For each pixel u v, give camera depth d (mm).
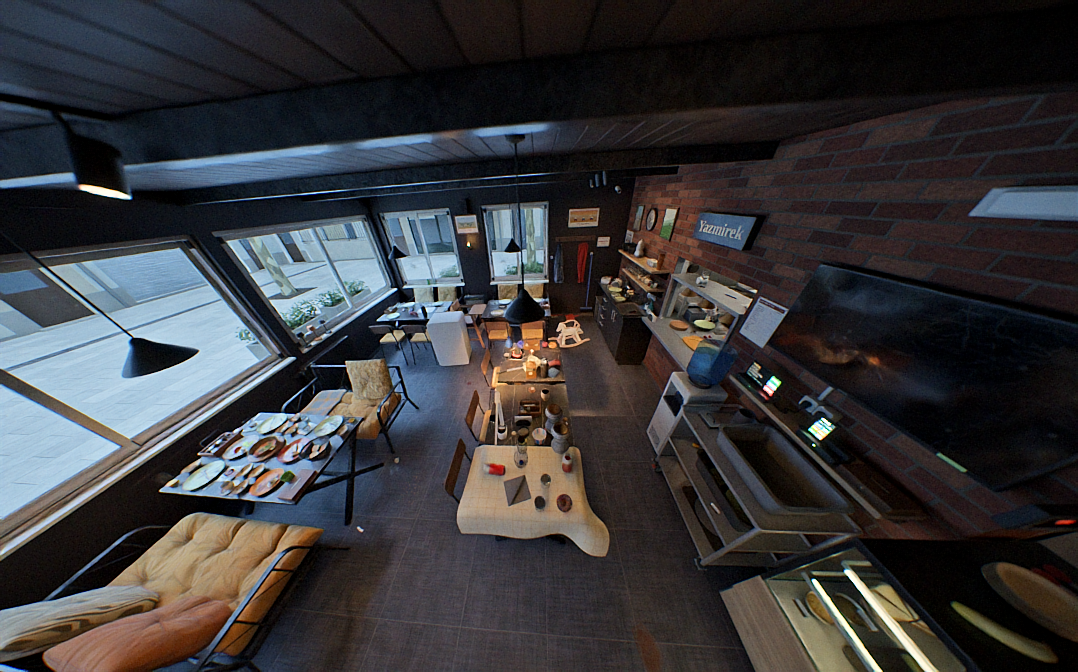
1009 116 738
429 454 2545
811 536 1329
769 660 1162
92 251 1590
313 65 428
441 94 493
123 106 514
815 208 1295
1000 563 715
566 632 1430
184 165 634
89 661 909
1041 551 765
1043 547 773
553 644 1392
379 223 4349
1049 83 429
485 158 1542
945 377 835
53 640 1002
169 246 1940
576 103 490
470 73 473
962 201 831
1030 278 712
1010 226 743
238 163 1129
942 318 840
